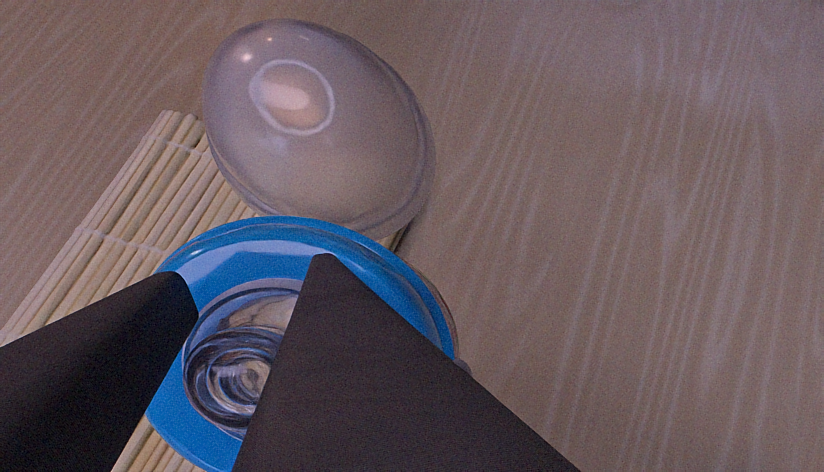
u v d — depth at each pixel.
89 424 0.079
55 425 0.073
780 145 0.378
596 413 0.299
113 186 0.301
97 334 0.089
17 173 0.308
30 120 0.320
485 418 0.064
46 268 0.292
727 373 0.316
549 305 0.318
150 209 0.301
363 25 0.372
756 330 0.328
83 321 0.092
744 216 0.355
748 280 0.339
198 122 0.319
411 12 0.381
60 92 0.329
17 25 0.341
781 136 0.381
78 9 0.350
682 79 0.388
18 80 0.328
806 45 0.414
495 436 0.060
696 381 0.312
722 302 0.331
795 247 0.351
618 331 0.317
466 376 0.075
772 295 0.337
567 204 0.342
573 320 0.316
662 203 0.351
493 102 0.363
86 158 0.316
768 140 0.378
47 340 0.086
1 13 0.343
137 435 0.262
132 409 0.089
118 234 0.293
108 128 0.324
